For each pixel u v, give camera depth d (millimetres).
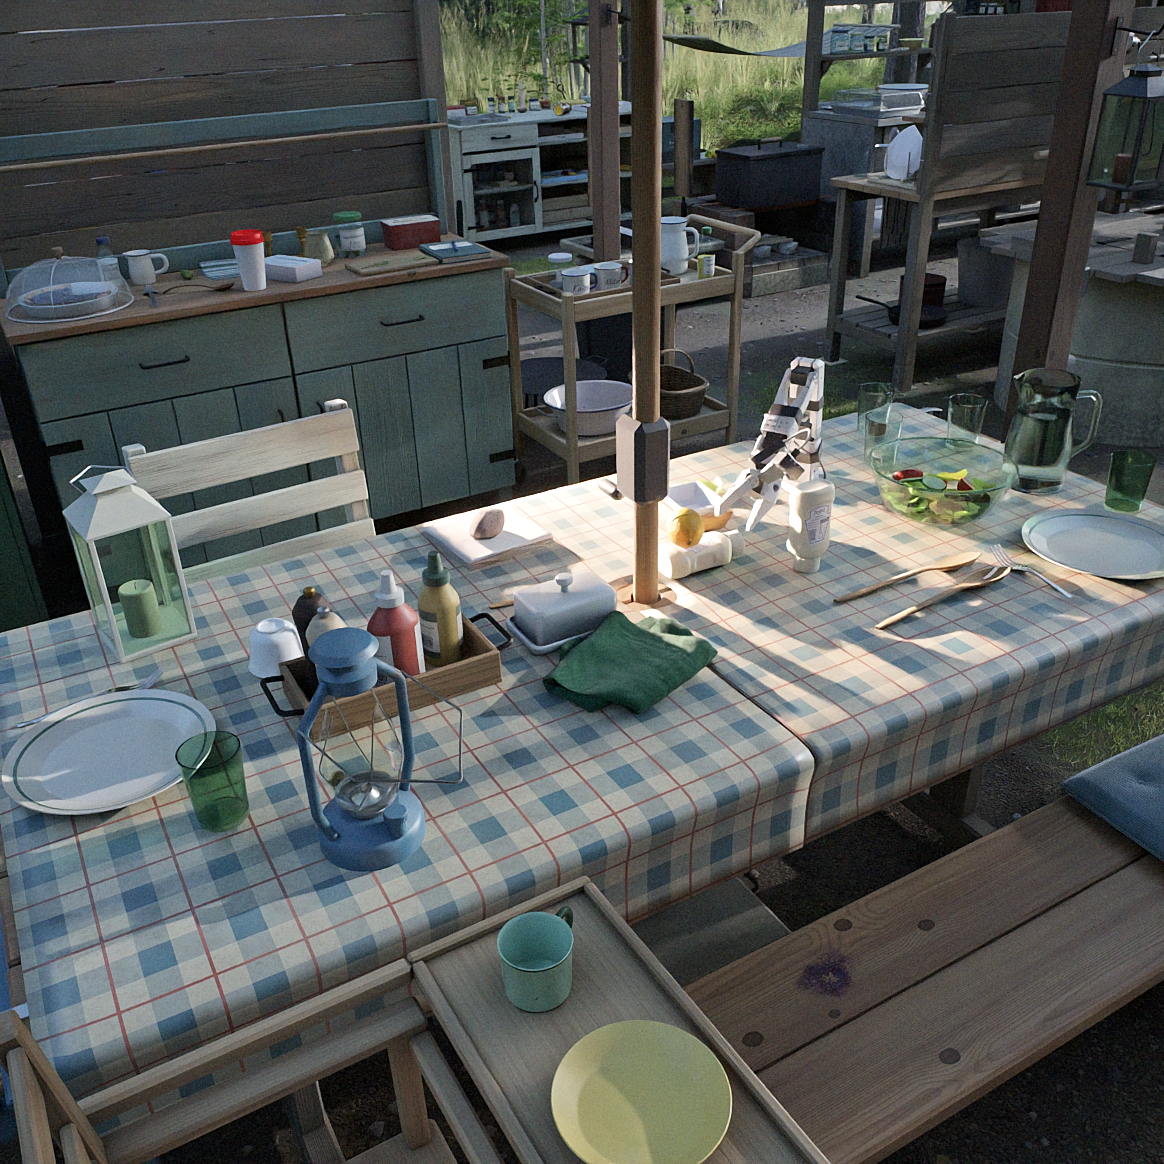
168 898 1171
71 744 1403
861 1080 1281
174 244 3315
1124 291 3827
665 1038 959
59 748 1396
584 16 8472
